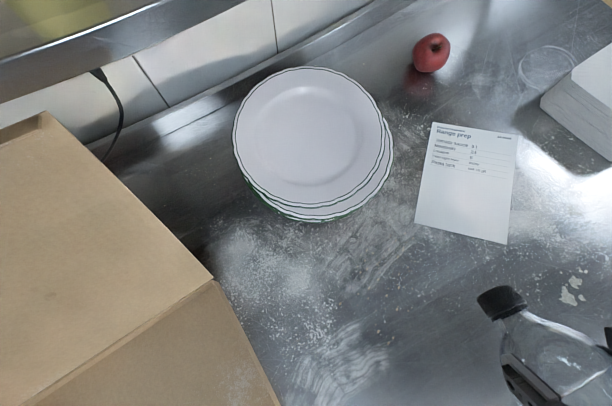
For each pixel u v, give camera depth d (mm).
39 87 271
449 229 619
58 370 532
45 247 416
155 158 690
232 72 718
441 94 705
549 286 588
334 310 587
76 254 437
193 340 581
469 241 614
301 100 626
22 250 407
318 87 623
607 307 578
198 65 659
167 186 671
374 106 603
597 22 732
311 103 624
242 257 622
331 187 567
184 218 649
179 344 580
